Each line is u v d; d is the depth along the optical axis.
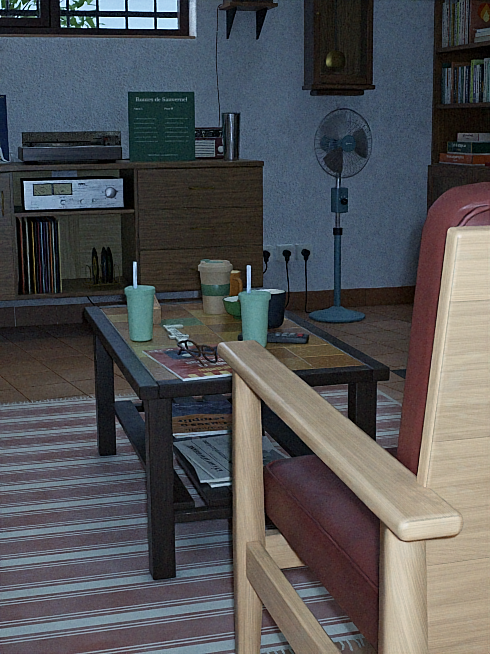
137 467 2.835
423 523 0.932
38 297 4.425
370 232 5.265
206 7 4.822
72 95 4.731
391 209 5.273
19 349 4.354
